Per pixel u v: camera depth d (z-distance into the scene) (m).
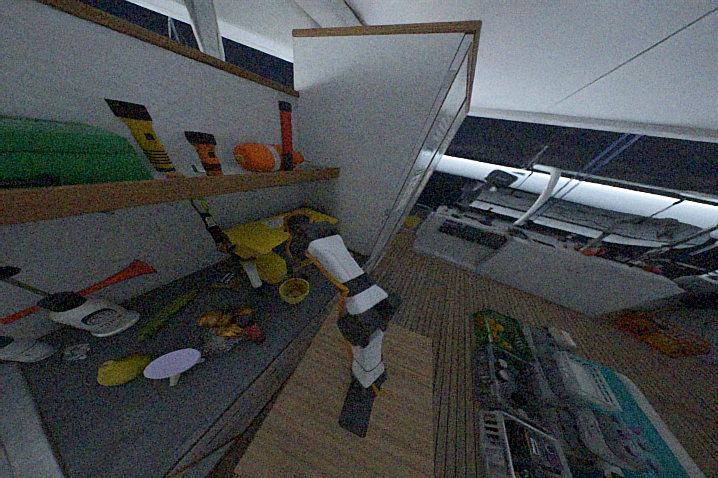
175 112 0.404
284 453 0.348
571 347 1.173
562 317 1.825
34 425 0.316
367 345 0.297
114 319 0.440
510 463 0.753
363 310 0.253
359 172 0.683
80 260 0.411
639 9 0.431
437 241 2.370
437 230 2.275
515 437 0.830
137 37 0.313
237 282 0.665
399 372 0.506
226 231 0.589
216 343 0.477
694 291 1.637
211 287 0.628
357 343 0.271
